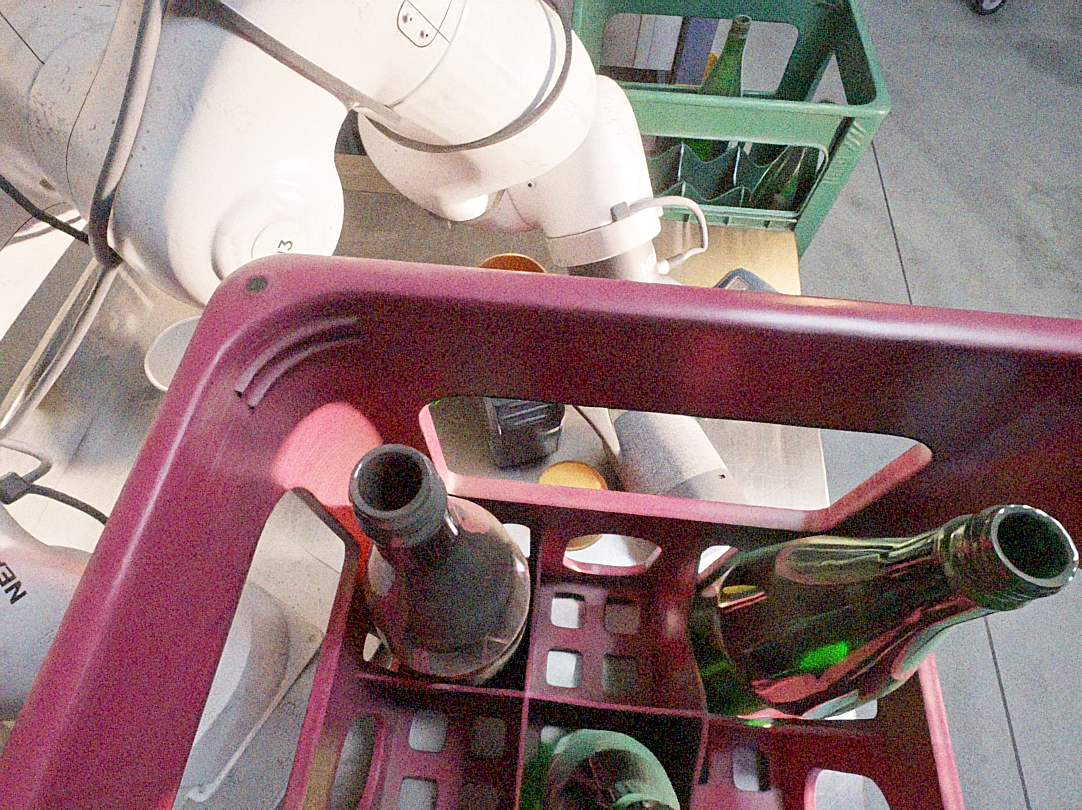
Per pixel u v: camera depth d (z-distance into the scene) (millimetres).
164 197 170
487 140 254
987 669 1182
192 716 162
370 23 175
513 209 383
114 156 163
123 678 133
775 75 2129
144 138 168
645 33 1809
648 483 451
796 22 879
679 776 335
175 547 147
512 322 174
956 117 2020
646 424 462
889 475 253
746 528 316
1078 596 1251
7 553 228
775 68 2150
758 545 340
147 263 184
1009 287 1659
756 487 520
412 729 429
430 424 263
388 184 1642
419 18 185
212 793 394
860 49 766
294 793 253
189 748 162
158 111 165
